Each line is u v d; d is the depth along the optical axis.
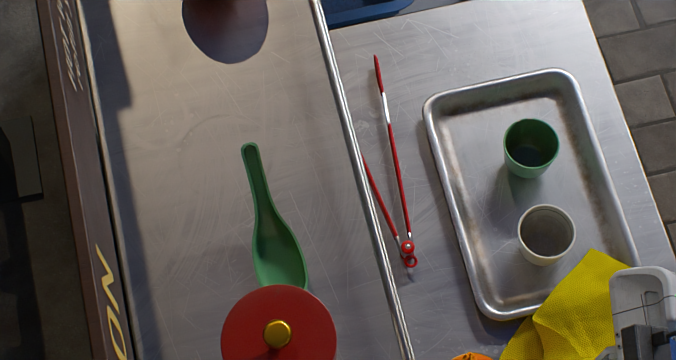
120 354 0.796
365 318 1.007
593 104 1.550
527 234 1.470
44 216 1.259
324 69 1.097
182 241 1.034
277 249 1.028
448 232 1.484
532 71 1.545
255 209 1.015
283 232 1.030
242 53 1.104
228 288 1.018
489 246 1.476
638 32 2.599
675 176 2.468
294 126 1.076
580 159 1.518
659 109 2.528
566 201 1.498
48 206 1.263
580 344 1.424
